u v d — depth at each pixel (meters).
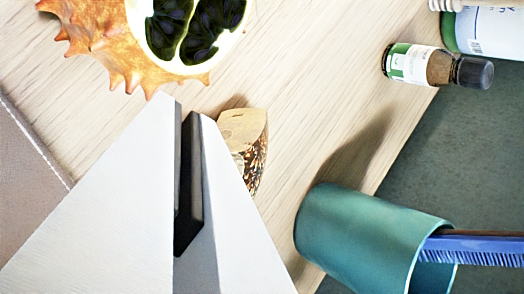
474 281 0.385
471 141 0.475
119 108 0.260
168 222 0.057
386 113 0.446
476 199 0.431
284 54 0.342
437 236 0.330
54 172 0.223
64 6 0.193
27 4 0.221
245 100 0.322
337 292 0.424
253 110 0.303
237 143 0.275
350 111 0.407
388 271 0.314
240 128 0.288
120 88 0.259
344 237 0.342
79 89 0.244
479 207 0.425
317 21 0.361
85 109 0.247
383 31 0.423
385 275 0.315
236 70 0.313
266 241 0.068
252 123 0.290
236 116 0.301
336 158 0.403
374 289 0.323
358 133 0.420
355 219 0.345
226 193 0.072
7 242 0.213
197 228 0.065
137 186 0.060
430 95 0.498
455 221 0.425
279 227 0.365
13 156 0.209
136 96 0.266
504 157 0.449
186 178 0.075
